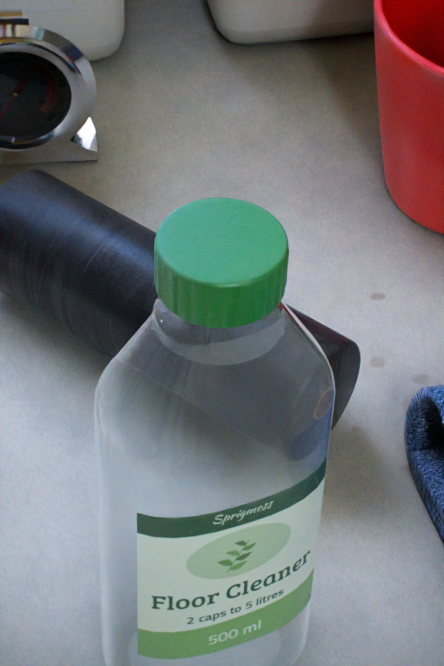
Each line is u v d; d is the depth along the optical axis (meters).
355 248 0.731
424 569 0.608
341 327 0.696
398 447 0.650
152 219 0.741
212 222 0.452
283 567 0.524
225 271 0.438
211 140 0.782
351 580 0.604
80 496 0.628
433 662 0.580
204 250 0.444
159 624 0.524
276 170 0.767
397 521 0.624
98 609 0.592
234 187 0.758
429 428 0.637
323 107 0.802
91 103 0.744
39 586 0.598
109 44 0.807
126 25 0.846
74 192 0.677
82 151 0.764
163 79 0.814
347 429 0.656
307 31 0.826
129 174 0.763
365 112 0.800
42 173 0.687
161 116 0.794
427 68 0.666
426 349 0.688
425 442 0.637
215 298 0.438
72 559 0.607
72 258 0.653
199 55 0.829
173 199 0.751
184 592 0.513
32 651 0.579
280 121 0.793
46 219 0.663
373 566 0.608
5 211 0.669
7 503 0.625
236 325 0.445
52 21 0.789
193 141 0.781
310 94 0.809
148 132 0.785
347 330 0.695
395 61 0.681
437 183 0.711
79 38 0.799
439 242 0.735
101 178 0.760
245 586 0.520
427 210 0.729
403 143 0.710
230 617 0.529
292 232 0.737
